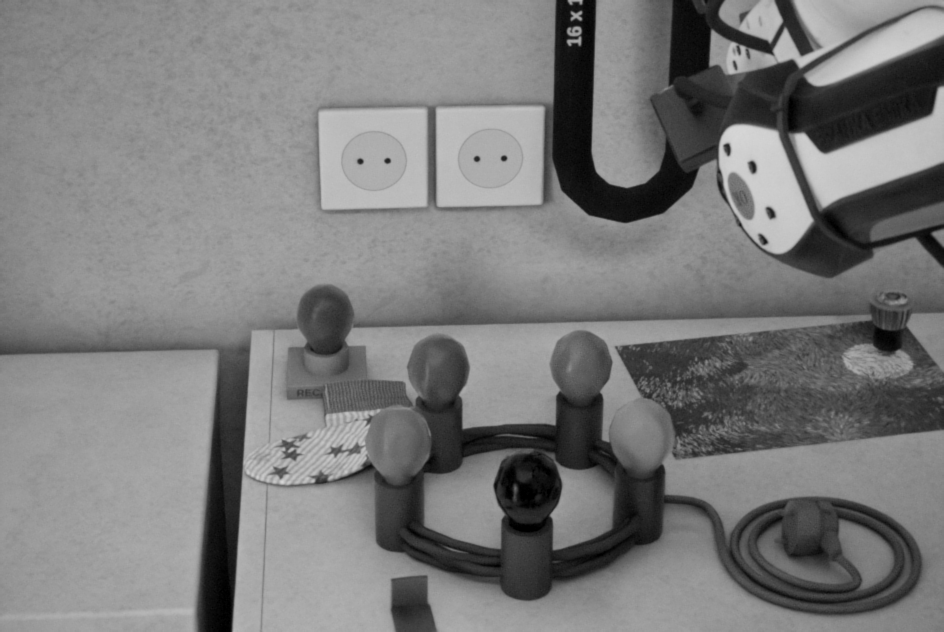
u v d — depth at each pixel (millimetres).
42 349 1727
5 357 1697
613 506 1456
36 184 1657
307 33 1611
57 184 1658
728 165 970
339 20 1608
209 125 1642
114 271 1697
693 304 1743
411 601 1383
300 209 1681
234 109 1637
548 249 1711
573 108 1583
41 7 1589
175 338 1729
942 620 1376
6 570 1445
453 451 1519
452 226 1696
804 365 1660
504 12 1613
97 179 1658
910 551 1443
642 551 1441
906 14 978
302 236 1692
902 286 1747
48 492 1528
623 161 1678
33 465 1559
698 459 1542
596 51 1632
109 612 1405
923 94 826
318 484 1512
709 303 1744
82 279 1699
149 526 1491
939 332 1709
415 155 1655
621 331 1708
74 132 1638
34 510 1508
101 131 1639
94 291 1705
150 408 1630
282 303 1720
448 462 1521
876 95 855
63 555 1460
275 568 1423
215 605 1645
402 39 1618
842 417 1593
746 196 962
